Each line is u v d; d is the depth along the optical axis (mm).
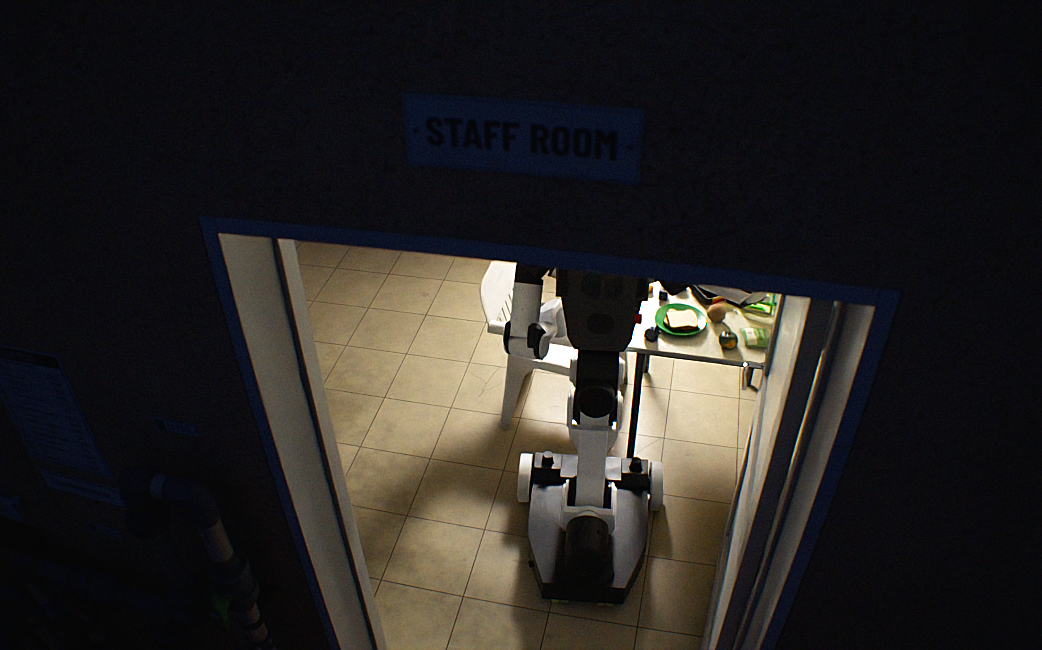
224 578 1630
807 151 945
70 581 1907
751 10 859
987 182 907
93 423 1631
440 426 3803
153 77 1079
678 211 1036
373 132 1063
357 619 2076
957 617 1402
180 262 1285
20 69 1116
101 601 1866
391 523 3368
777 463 1569
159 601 1859
